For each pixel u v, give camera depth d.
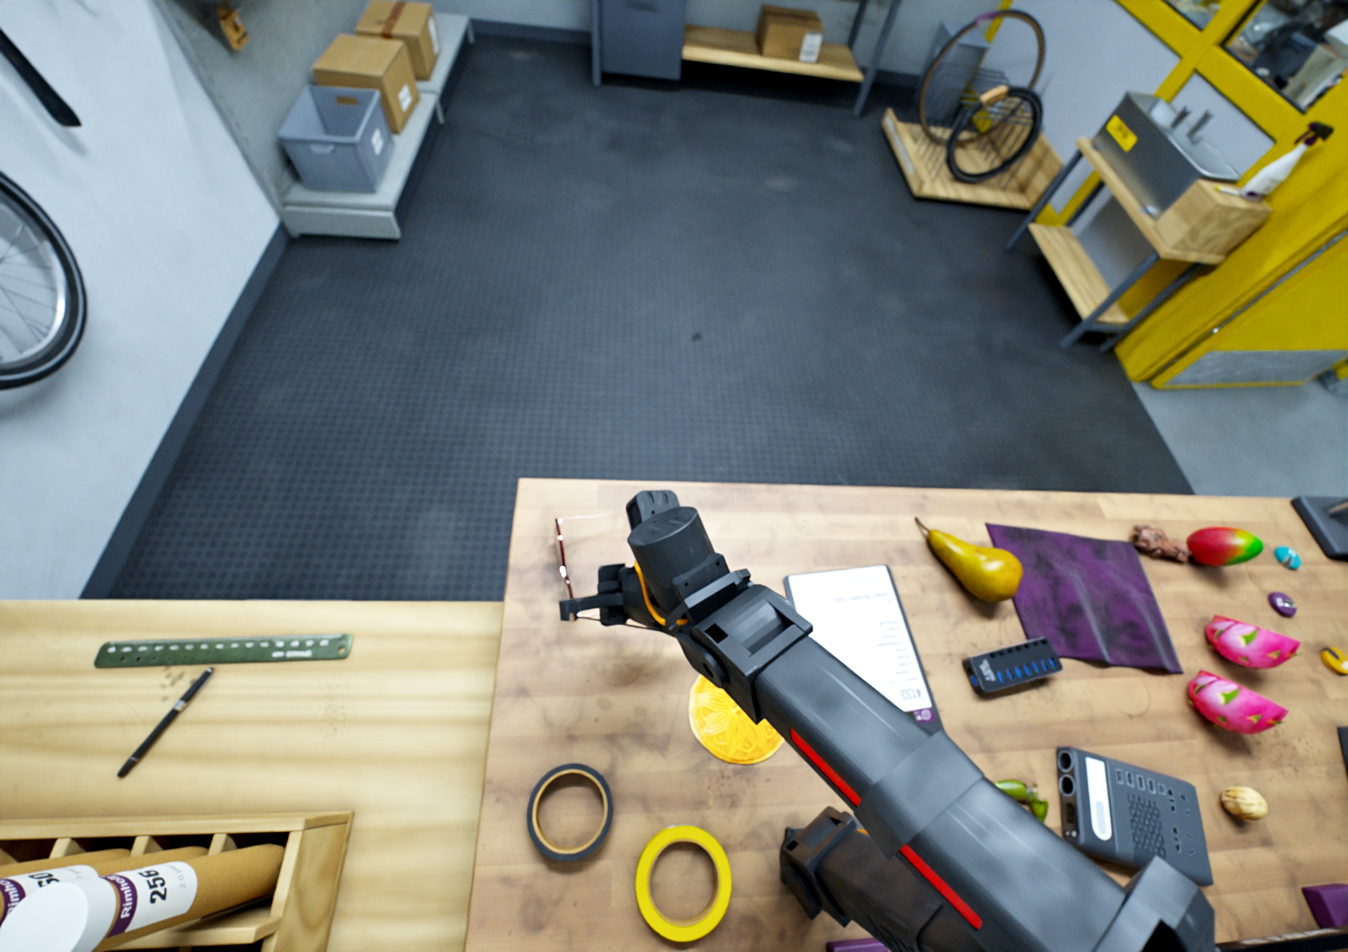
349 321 1.993
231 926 0.450
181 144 1.611
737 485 0.776
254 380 1.814
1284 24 2.206
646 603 0.431
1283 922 0.577
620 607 0.499
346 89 2.110
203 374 1.737
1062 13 2.780
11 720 0.625
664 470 1.832
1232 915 0.575
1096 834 0.573
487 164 2.587
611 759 0.582
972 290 2.551
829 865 0.417
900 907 0.332
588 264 2.304
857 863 0.398
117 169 1.404
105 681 0.658
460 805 0.643
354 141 1.951
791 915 0.531
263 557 1.522
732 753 0.596
